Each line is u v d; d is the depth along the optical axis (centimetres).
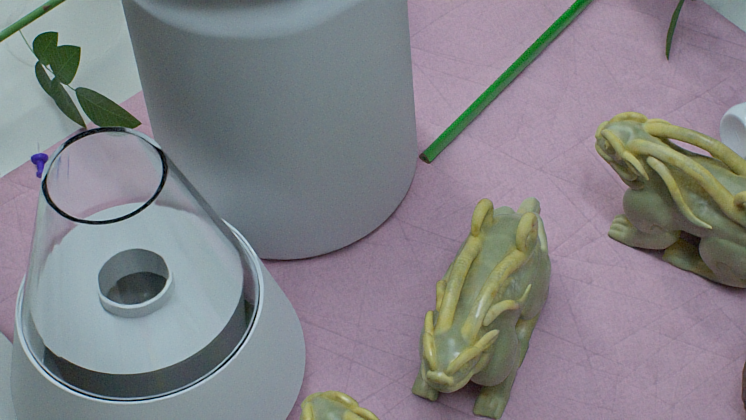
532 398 95.7
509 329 93.4
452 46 110.4
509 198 103.4
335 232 99.9
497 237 94.8
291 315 95.7
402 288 100.2
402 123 98.4
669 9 111.2
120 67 110.9
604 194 103.2
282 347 93.1
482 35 110.8
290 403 94.2
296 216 97.9
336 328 98.9
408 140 100.5
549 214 102.6
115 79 110.3
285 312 94.5
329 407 88.4
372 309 99.5
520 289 94.2
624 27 110.6
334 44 88.8
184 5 87.2
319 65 89.3
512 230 95.2
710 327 97.7
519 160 105.0
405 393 96.3
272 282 94.2
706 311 98.3
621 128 97.7
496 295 92.8
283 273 101.2
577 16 111.1
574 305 98.9
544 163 104.8
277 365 92.6
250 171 94.9
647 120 98.3
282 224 98.4
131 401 88.3
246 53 87.7
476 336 90.7
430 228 102.5
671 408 94.9
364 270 101.0
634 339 97.5
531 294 95.4
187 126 93.9
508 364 93.3
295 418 95.7
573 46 109.9
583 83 108.1
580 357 97.0
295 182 95.7
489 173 104.6
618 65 108.8
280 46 87.5
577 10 110.9
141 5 88.4
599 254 100.8
